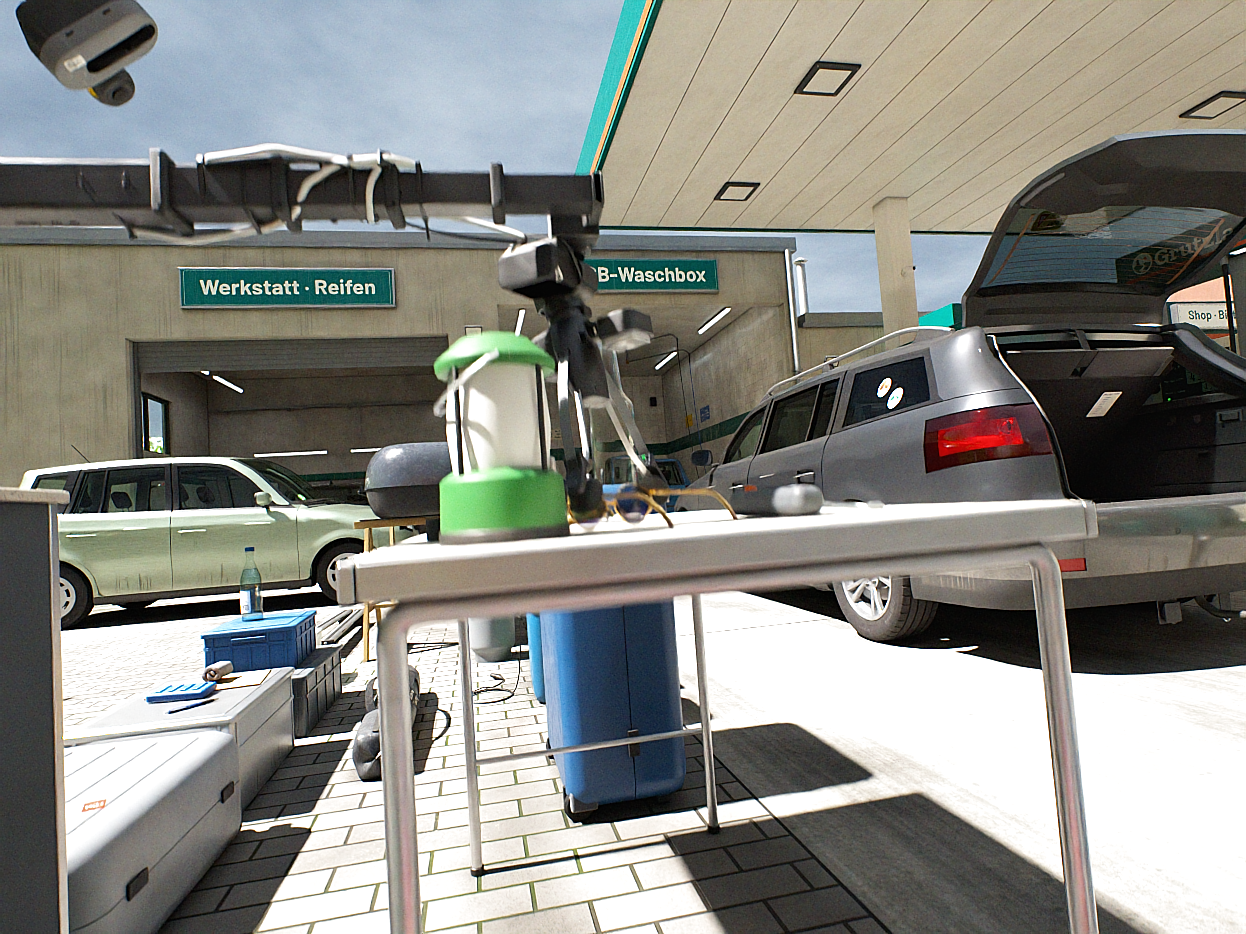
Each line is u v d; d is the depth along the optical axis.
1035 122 6.920
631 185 7.666
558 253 0.715
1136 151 2.205
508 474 0.553
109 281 8.639
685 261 10.143
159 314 8.730
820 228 9.304
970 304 2.954
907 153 7.377
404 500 3.686
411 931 0.471
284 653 2.477
